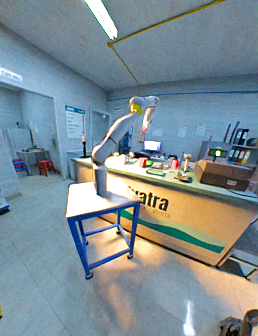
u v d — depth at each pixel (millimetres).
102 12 931
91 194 674
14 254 839
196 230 813
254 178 2109
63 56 1639
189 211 796
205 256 843
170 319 564
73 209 517
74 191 688
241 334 359
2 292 595
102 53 1588
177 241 940
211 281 761
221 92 1908
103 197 654
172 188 810
